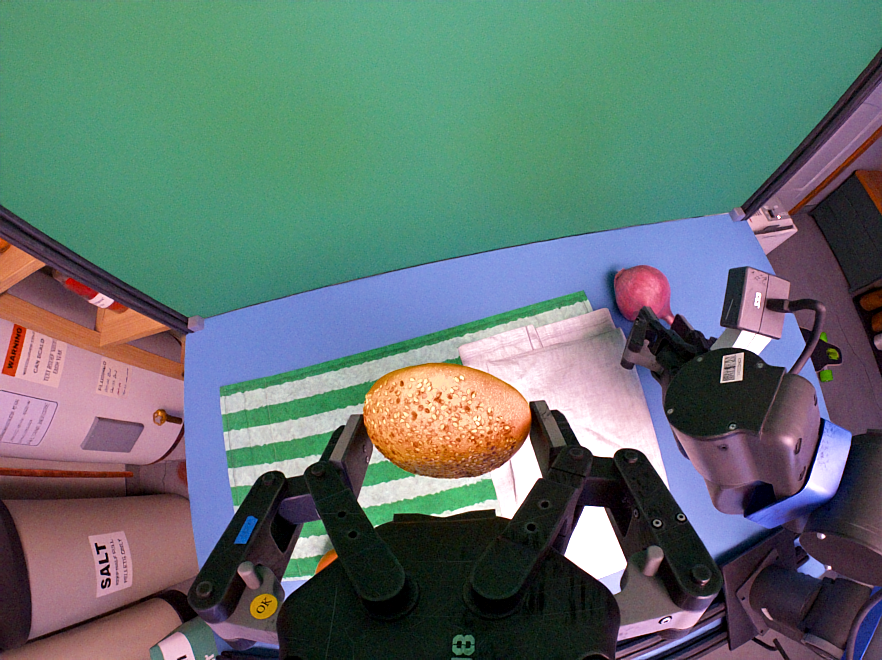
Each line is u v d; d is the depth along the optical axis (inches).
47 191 6.91
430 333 16.40
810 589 6.87
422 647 2.12
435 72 7.96
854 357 42.41
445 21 6.58
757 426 4.12
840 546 2.89
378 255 16.16
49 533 19.28
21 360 18.33
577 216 16.02
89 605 19.90
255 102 7.49
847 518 2.90
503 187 13.17
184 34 5.12
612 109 9.79
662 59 7.79
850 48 5.71
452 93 8.70
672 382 6.38
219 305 16.98
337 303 17.43
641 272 13.96
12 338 17.55
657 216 17.08
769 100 8.95
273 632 2.38
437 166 11.47
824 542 3.23
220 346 17.16
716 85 8.58
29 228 7.50
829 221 48.84
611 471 4.03
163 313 15.13
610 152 11.87
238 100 7.26
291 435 15.18
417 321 16.75
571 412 14.18
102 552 24.01
